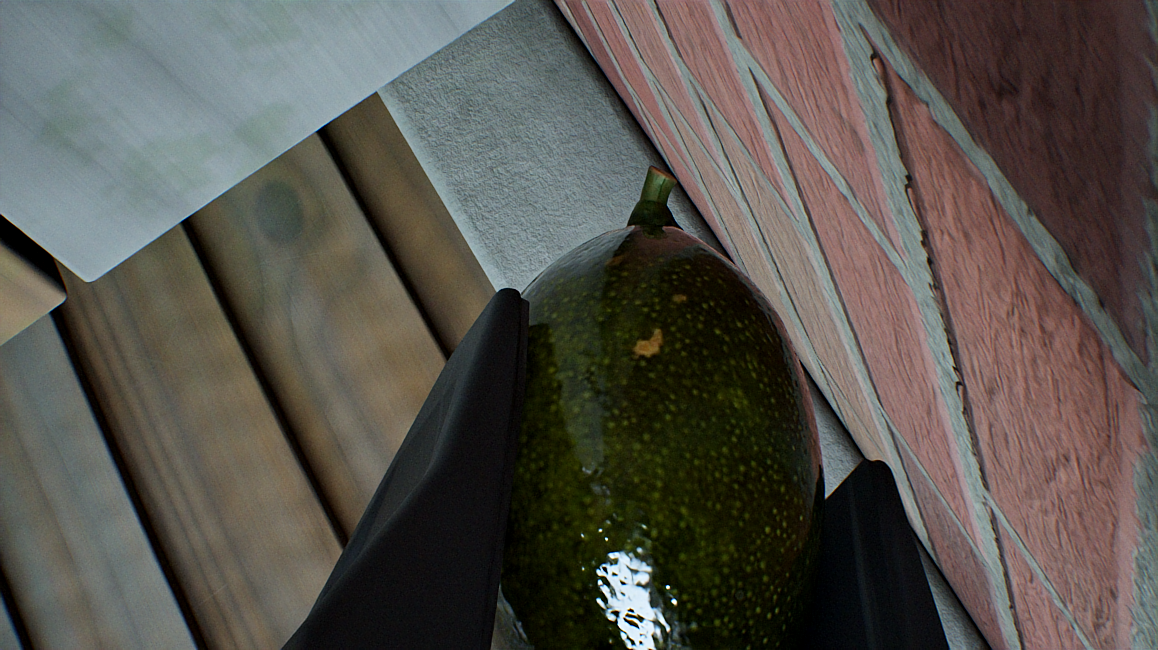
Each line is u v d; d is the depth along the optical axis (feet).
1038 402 0.969
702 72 1.569
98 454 3.073
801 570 0.584
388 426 2.951
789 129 1.266
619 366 0.574
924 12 0.689
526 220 2.877
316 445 2.993
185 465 3.039
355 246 3.079
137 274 3.199
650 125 2.663
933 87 0.755
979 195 0.798
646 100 2.424
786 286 2.112
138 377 3.132
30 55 0.861
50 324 3.200
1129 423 0.777
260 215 3.176
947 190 0.862
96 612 2.981
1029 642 1.851
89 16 0.861
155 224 1.013
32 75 0.873
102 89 0.906
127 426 3.110
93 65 0.889
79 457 3.088
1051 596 1.430
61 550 3.046
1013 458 1.185
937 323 1.154
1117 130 0.544
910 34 0.735
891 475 0.628
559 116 2.930
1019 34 0.584
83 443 3.093
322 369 3.032
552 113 2.936
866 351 1.689
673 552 0.558
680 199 2.818
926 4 0.678
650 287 0.590
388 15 0.971
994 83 0.654
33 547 3.071
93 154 0.941
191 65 0.925
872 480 0.623
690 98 1.820
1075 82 0.556
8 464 3.146
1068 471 1.005
